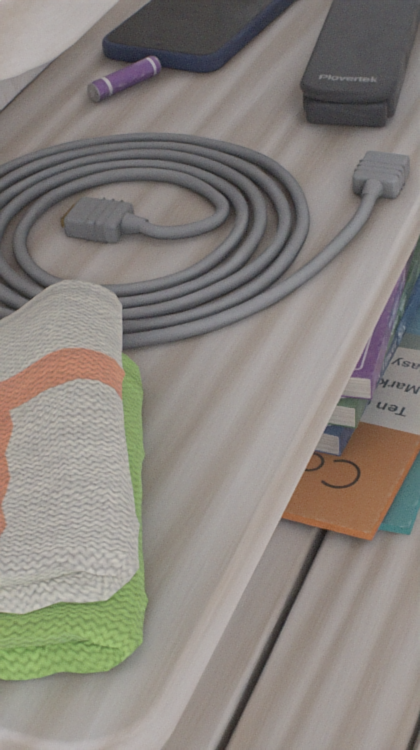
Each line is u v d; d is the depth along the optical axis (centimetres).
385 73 71.0
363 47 73.5
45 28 29.7
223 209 64.8
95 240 64.4
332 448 80.4
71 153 70.0
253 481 51.3
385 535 76.9
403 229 63.6
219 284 60.1
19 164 69.8
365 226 63.9
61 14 30.0
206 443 53.1
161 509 50.5
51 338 51.3
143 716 43.4
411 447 80.7
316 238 63.4
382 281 60.9
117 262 63.1
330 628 72.0
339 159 68.7
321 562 75.6
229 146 69.4
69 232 64.7
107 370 50.2
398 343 87.9
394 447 80.8
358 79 70.7
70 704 43.9
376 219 64.3
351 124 70.8
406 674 69.2
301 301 59.7
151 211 66.2
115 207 64.6
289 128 71.5
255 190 65.8
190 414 54.5
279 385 55.5
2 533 45.0
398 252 62.8
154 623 46.3
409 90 73.9
